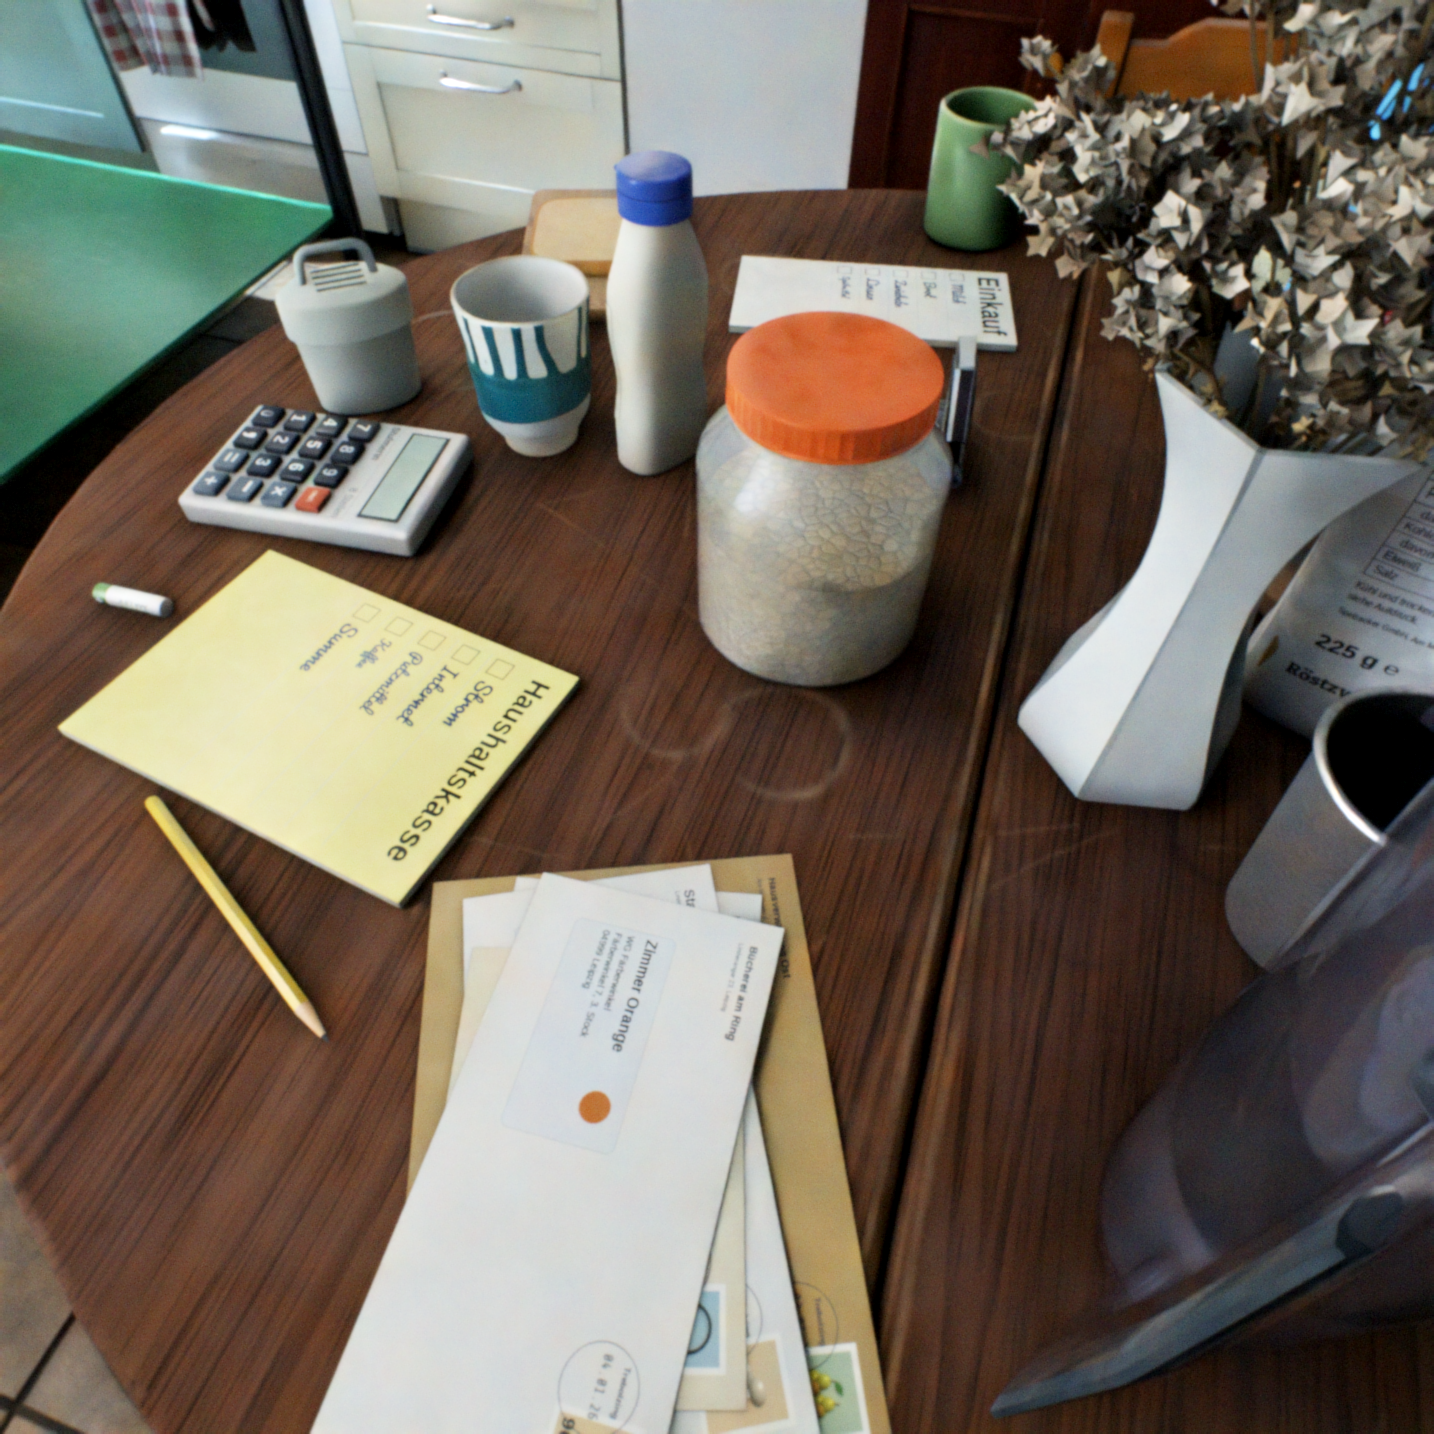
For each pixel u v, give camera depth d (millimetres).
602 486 626
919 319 744
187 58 2025
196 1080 392
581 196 850
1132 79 851
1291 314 227
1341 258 218
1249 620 418
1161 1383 334
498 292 613
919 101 1673
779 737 503
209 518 589
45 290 1768
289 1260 353
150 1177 370
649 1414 322
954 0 1553
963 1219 365
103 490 617
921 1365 337
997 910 444
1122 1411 329
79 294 1761
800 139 1839
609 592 567
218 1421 324
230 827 465
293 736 492
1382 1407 331
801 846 463
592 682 524
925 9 1570
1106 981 424
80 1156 374
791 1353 334
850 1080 396
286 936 431
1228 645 420
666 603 562
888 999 417
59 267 1819
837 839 466
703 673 529
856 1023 410
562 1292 343
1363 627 450
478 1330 335
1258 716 516
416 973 421
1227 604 405
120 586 564
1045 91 1604
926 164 1741
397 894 438
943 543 597
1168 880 455
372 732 494
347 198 1930
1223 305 295
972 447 656
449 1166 368
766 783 485
